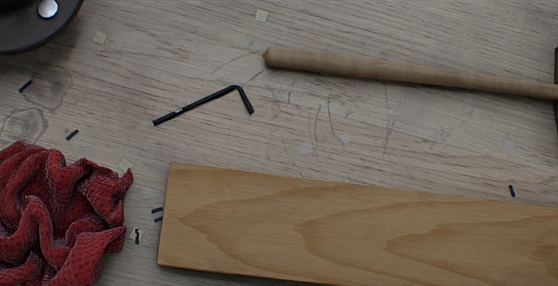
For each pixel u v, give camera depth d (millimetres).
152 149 704
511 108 711
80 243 637
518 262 649
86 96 713
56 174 659
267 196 659
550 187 698
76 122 709
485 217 655
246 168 701
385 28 724
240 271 648
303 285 683
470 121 709
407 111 711
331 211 657
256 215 656
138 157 703
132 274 685
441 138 706
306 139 706
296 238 653
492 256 650
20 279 645
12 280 642
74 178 666
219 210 657
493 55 720
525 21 726
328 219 655
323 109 711
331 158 703
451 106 711
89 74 717
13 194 673
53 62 719
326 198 659
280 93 713
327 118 709
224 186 660
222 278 684
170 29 724
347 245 652
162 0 729
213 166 702
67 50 721
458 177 700
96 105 711
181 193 659
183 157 703
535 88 693
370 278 647
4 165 674
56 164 663
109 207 665
